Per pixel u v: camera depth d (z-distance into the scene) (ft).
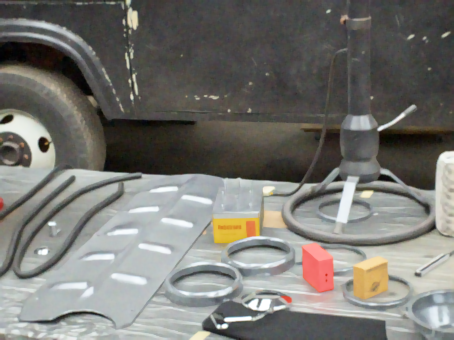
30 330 6.299
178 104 13.817
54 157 14.840
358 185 8.440
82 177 9.254
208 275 6.969
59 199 8.693
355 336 5.932
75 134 14.439
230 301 6.477
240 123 20.144
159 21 13.407
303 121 13.415
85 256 7.314
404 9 12.400
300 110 13.330
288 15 12.856
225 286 6.778
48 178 9.136
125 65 13.804
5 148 14.811
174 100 13.803
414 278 6.734
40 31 13.931
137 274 6.927
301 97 13.234
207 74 13.487
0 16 14.096
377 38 12.625
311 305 6.428
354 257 7.125
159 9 13.348
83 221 8.018
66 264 7.261
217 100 13.612
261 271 6.877
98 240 7.670
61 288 6.827
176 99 13.787
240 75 13.353
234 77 13.390
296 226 7.580
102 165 15.184
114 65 13.853
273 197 8.438
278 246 7.298
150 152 18.553
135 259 7.203
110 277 6.909
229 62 13.325
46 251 7.521
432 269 6.857
